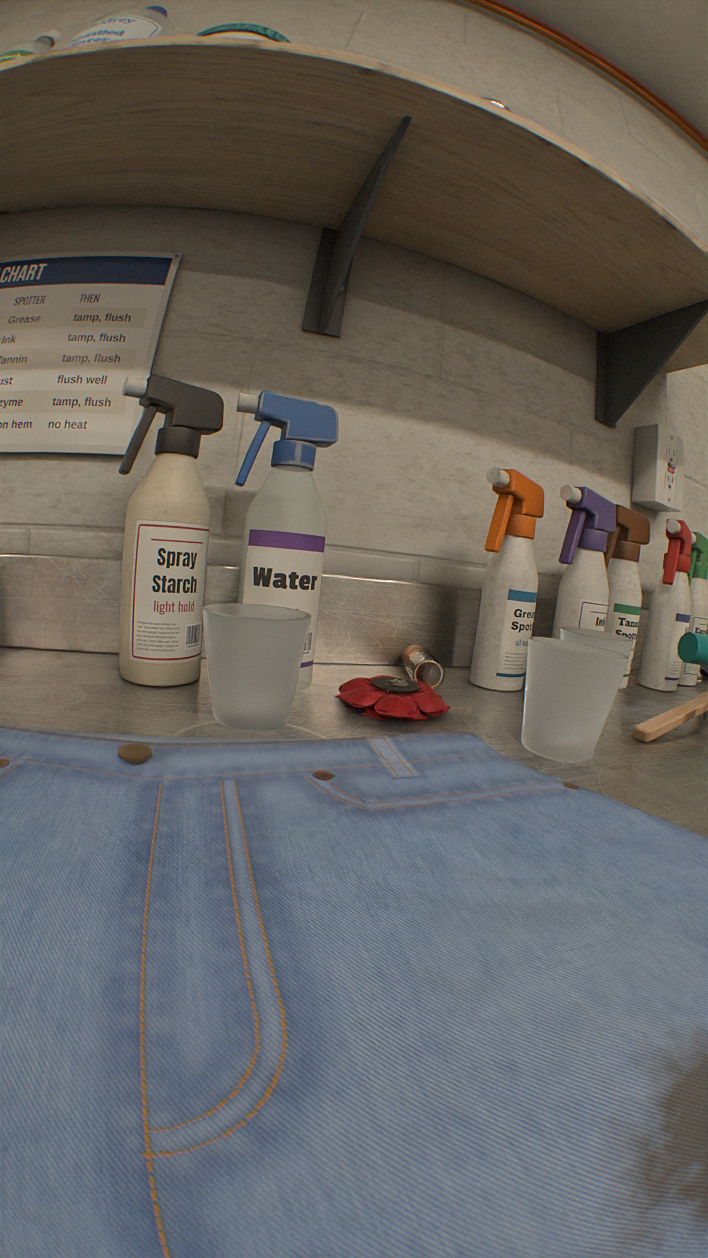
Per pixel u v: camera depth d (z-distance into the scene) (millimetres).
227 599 432
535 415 528
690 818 204
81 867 118
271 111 210
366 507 478
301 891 130
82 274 317
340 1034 79
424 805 198
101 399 359
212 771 203
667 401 609
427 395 478
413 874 146
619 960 104
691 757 294
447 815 189
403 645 503
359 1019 85
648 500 575
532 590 433
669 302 410
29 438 339
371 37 314
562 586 459
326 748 250
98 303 332
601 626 446
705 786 243
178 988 85
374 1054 74
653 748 311
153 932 101
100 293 330
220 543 435
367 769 230
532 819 191
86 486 378
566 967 104
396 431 474
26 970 71
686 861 155
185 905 115
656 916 121
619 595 488
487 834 175
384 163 259
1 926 80
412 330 457
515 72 400
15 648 363
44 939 83
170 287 355
